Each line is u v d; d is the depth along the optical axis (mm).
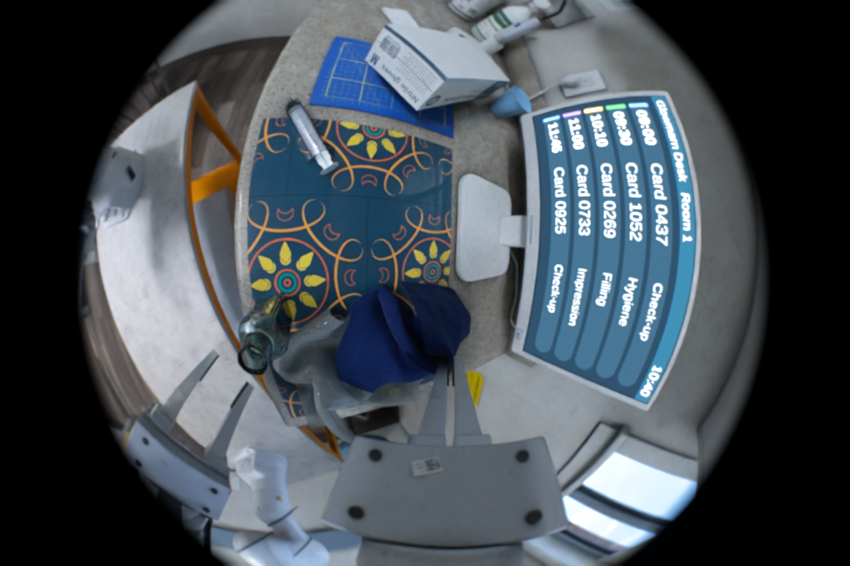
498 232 364
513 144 377
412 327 245
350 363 209
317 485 672
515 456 57
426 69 138
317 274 220
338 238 226
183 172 148
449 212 309
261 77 477
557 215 233
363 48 158
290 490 553
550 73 248
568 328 231
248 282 173
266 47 356
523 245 318
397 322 218
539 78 281
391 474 56
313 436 430
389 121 225
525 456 55
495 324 437
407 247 280
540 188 249
